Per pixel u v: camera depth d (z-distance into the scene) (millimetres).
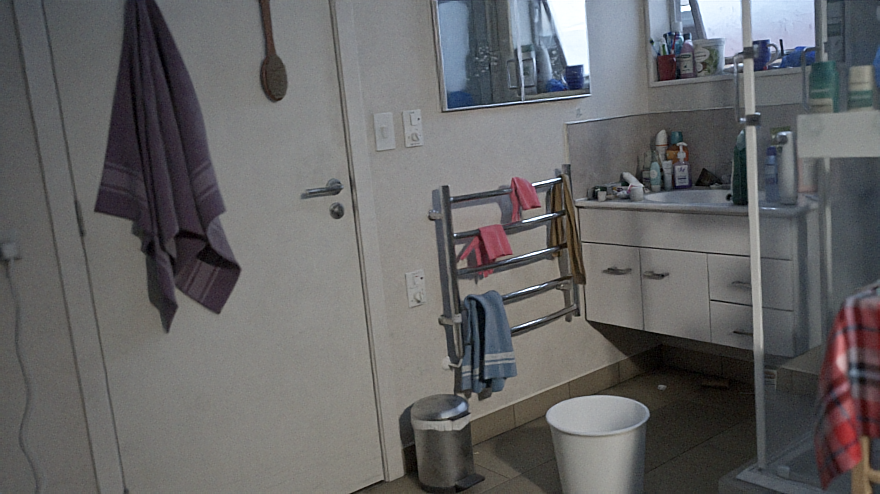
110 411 2187
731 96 3169
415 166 2751
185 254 2204
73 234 2089
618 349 3467
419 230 2780
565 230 3219
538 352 3172
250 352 2431
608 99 3322
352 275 2632
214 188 2145
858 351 1481
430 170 2791
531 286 3125
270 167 2430
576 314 3151
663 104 3417
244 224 2392
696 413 3079
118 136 2144
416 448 2675
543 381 3200
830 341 1495
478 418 2990
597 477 2345
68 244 2084
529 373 3150
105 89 2129
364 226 2628
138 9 2115
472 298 2797
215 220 2240
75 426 2136
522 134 3042
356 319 2653
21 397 2051
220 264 2338
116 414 2202
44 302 2069
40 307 2064
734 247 2726
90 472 2167
